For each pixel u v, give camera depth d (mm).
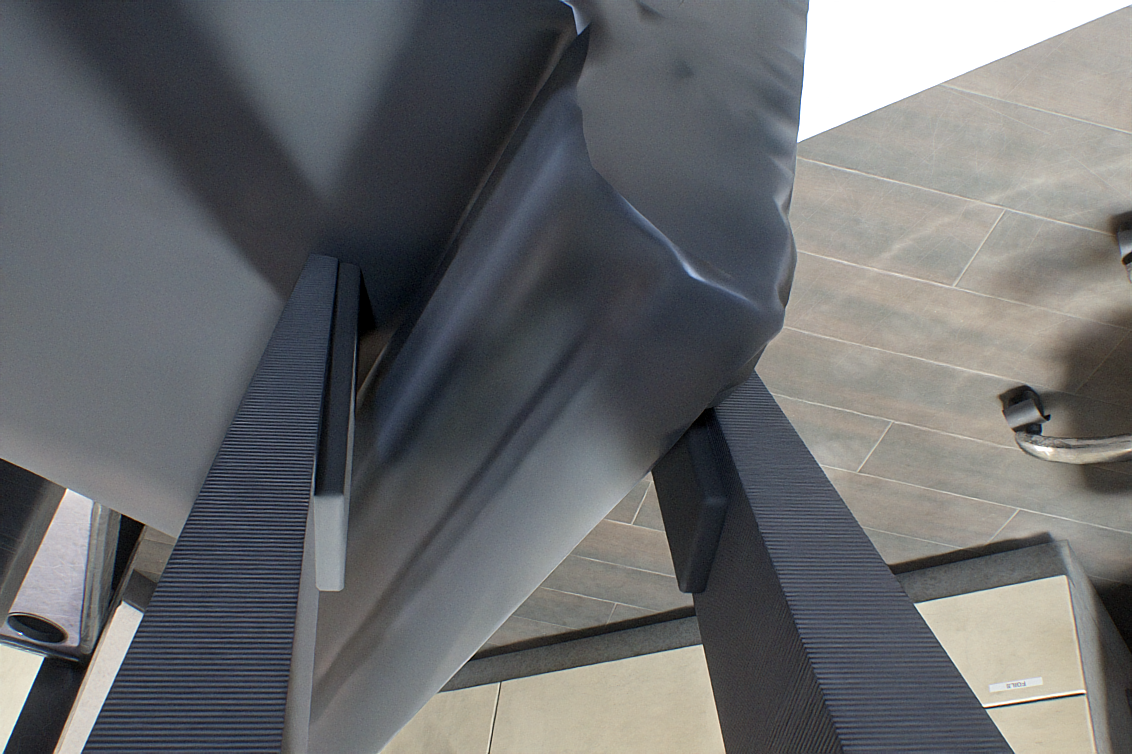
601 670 2336
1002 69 1292
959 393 1728
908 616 70
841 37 394
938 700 64
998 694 1830
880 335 1652
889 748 61
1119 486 1855
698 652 2223
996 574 2024
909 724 63
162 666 60
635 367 73
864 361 1699
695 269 68
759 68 86
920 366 1692
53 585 1103
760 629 75
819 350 1692
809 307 1626
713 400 76
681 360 72
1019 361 1658
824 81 409
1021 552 2021
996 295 1563
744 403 88
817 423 1825
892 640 68
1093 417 1732
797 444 84
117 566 1317
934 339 1644
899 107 1349
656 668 2258
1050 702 1774
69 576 1083
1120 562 2022
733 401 88
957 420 1777
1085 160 1373
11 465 647
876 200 1461
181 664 60
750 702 76
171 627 62
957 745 62
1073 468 1833
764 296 69
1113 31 1238
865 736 62
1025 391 1694
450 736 2468
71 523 1002
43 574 1088
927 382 1717
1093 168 1381
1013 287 1547
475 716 2461
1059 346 1624
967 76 1305
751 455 82
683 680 2203
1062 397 1706
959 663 1900
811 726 65
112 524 1016
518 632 2515
